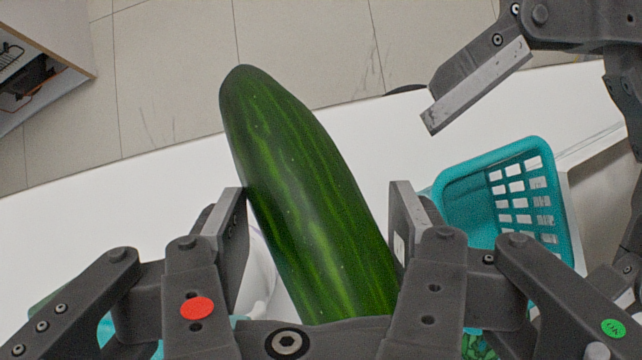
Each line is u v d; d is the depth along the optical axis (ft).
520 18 0.356
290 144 0.437
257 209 0.444
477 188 1.307
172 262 0.301
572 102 1.357
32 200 1.203
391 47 3.799
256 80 0.490
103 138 3.570
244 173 0.452
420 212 0.386
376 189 1.293
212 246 0.353
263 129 0.443
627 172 1.242
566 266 0.281
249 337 0.234
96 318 0.250
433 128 0.388
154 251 1.235
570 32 0.346
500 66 0.366
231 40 3.695
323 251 0.407
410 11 3.827
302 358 0.219
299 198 0.418
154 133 3.612
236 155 0.464
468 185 1.305
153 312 0.307
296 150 0.435
